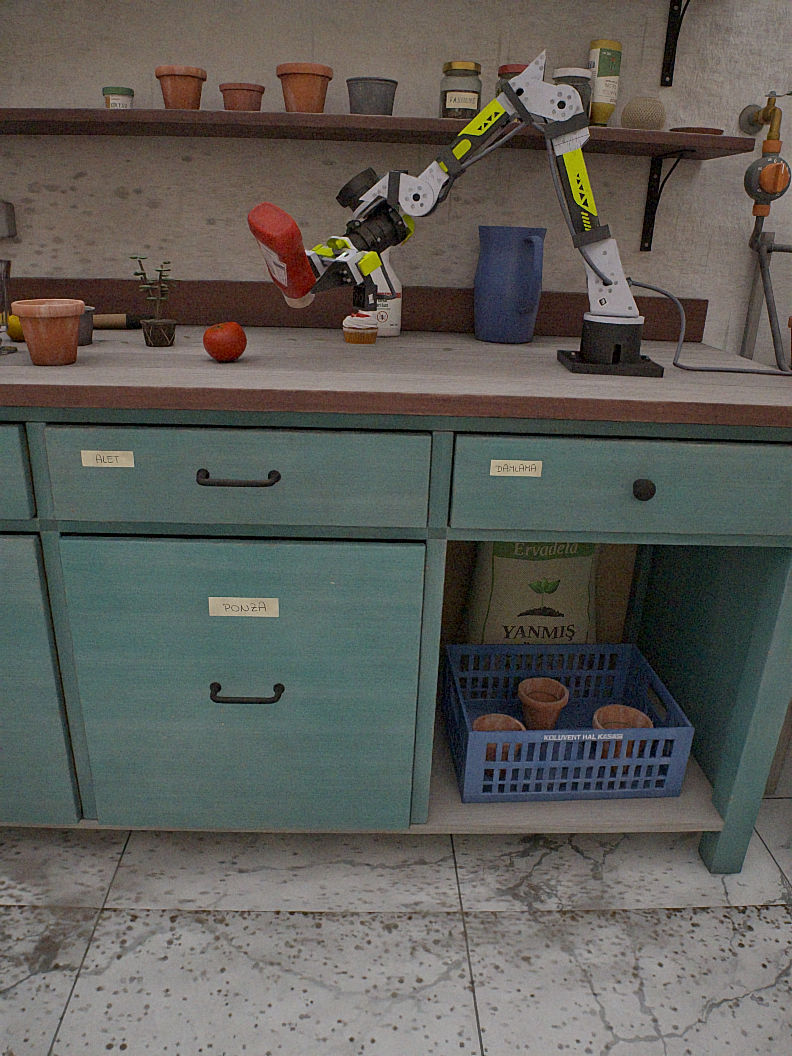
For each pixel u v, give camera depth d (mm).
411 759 1217
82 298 1536
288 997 1109
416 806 1275
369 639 1134
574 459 1041
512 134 1103
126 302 1542
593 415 1010
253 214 1078
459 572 1778
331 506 1056
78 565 1077
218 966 1153
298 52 1407
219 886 1299
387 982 1139
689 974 1161
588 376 1151
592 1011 1101
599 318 1173
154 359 1163
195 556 1077
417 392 994
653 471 1051
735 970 1168
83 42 1387
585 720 1577
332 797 1240
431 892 1305
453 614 1818
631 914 1270
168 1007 1084
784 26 1409
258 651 1136
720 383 1145
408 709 1182
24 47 1386
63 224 1506
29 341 1074
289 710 1176
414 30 1399
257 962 1163
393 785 1235
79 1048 1018
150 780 1218
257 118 1260
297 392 988
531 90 1086
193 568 1084
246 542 1077
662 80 1434
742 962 1182
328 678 1157
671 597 1620
